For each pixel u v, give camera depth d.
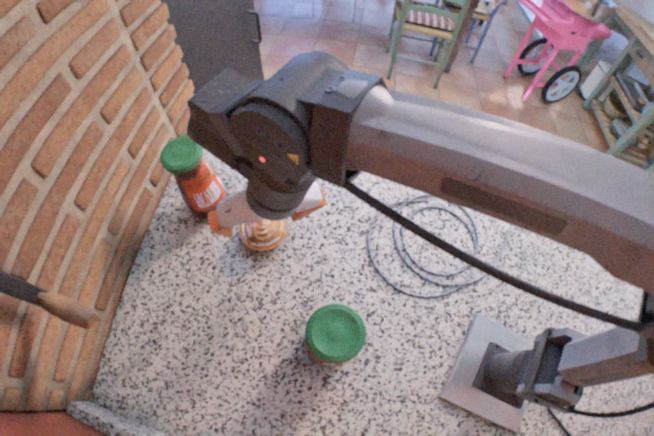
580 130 2.012
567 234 0.120
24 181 0.264
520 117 2.018
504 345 0.441
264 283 0.496
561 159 0.120
